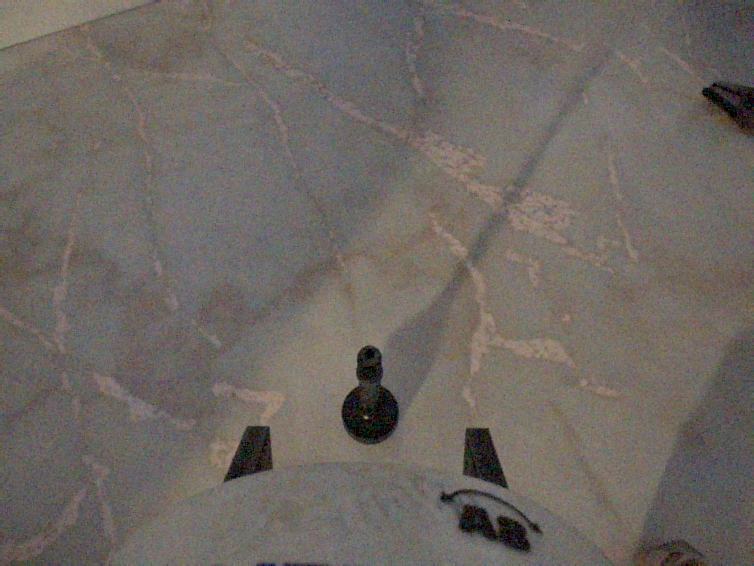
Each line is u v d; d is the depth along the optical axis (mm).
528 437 150
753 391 157
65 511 139
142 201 202
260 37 267
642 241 190
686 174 210
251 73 249
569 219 196
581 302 175
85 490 142
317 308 175
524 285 179
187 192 205
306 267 184
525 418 153
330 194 204
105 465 146
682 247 189
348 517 52
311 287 179
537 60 254
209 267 184
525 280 181
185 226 195
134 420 153
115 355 165
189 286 180
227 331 170
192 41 265
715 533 135
